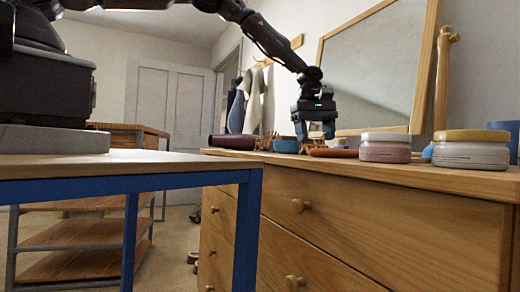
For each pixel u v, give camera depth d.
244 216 0.373
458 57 0.649
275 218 0.515
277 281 0.493
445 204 0.234
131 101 2.536
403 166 0.275
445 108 0.577
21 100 0.315
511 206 0.203
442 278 0.233
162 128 2.685
